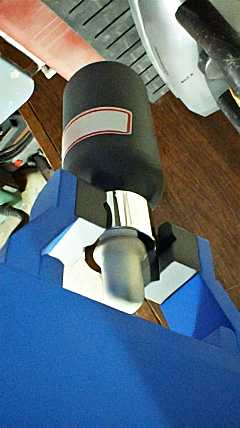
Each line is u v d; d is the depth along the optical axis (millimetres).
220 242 781
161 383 109
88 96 187
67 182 147
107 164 164
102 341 107
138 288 145
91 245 155
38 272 120
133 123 177
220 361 124
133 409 102
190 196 811
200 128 823
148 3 379
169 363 114
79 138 174
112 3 405
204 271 157
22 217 2049
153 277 160
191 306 157
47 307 105
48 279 120
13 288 103
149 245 157
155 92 535
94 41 433
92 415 96
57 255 151
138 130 176
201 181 808
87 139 171
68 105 194
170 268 155
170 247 158
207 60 414
